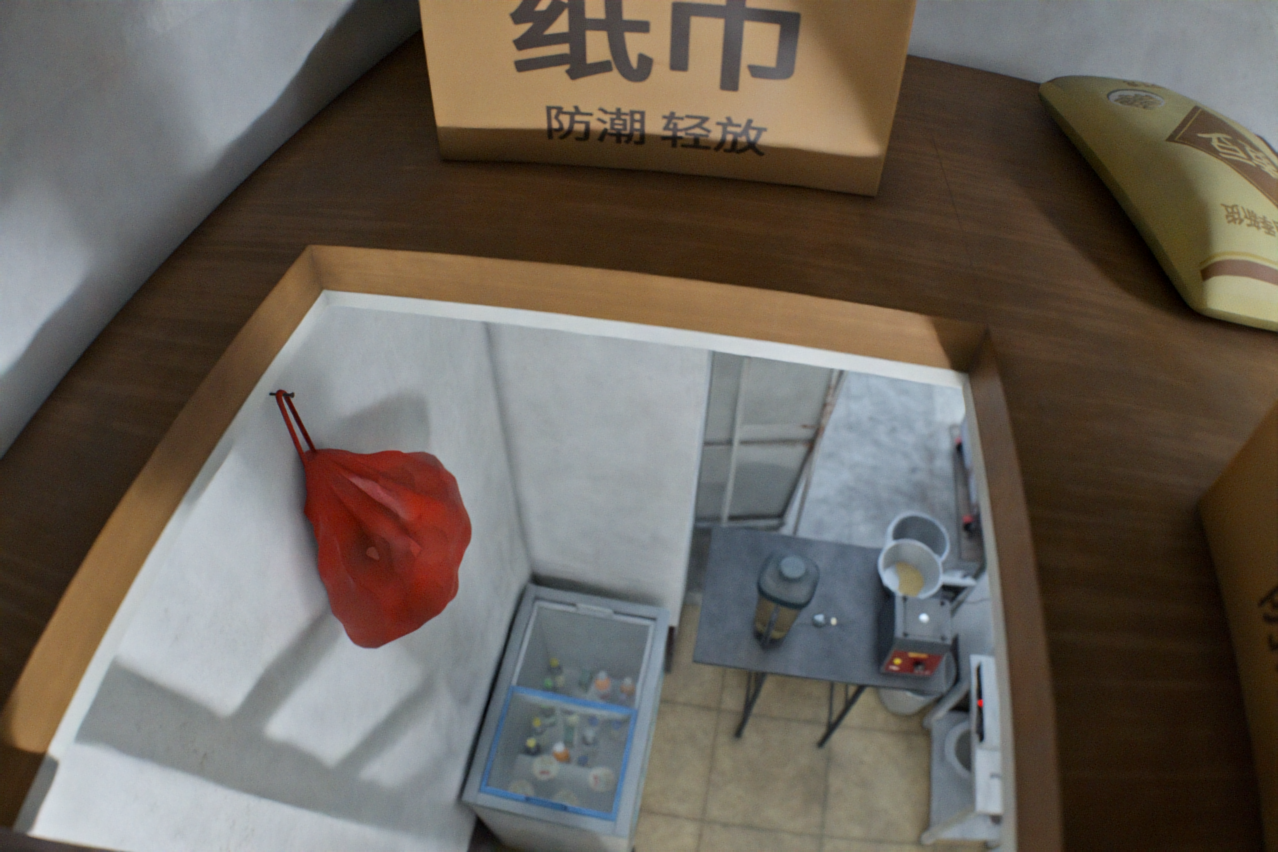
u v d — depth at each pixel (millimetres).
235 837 918
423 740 1735
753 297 652
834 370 2548
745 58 668
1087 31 1013
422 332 1446
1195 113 752
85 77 522
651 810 2761
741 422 2705
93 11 504
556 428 2079
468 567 1955
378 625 1082
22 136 469
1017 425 538
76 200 552
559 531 2475
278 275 665
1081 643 412
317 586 1148
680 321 690
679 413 1938
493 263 679
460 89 736
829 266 670
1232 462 440
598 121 746
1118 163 763
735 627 2435
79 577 439
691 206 736
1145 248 730
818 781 2828
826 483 3880
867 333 655
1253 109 998
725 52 667
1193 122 733
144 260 665
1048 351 599
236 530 906
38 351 540
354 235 707
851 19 618
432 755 1813
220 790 884
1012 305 641
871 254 686
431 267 695
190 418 557
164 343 601
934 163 827
